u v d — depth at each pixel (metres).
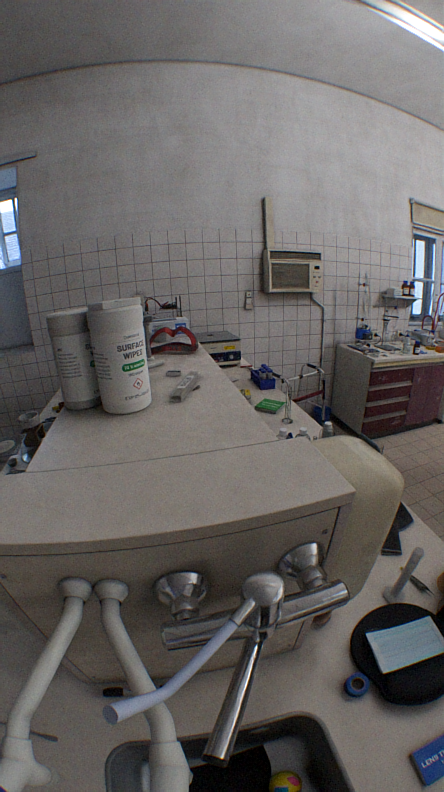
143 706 0.133
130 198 2.138
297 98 1.959
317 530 0.322
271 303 2.720
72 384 0.534
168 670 0.420
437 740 0.221
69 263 2.234
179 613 0.269
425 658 0.372
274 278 2.503
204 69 1.730
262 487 0.330
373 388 2.564
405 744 0.243
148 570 0.293
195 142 2.035
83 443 0.438
